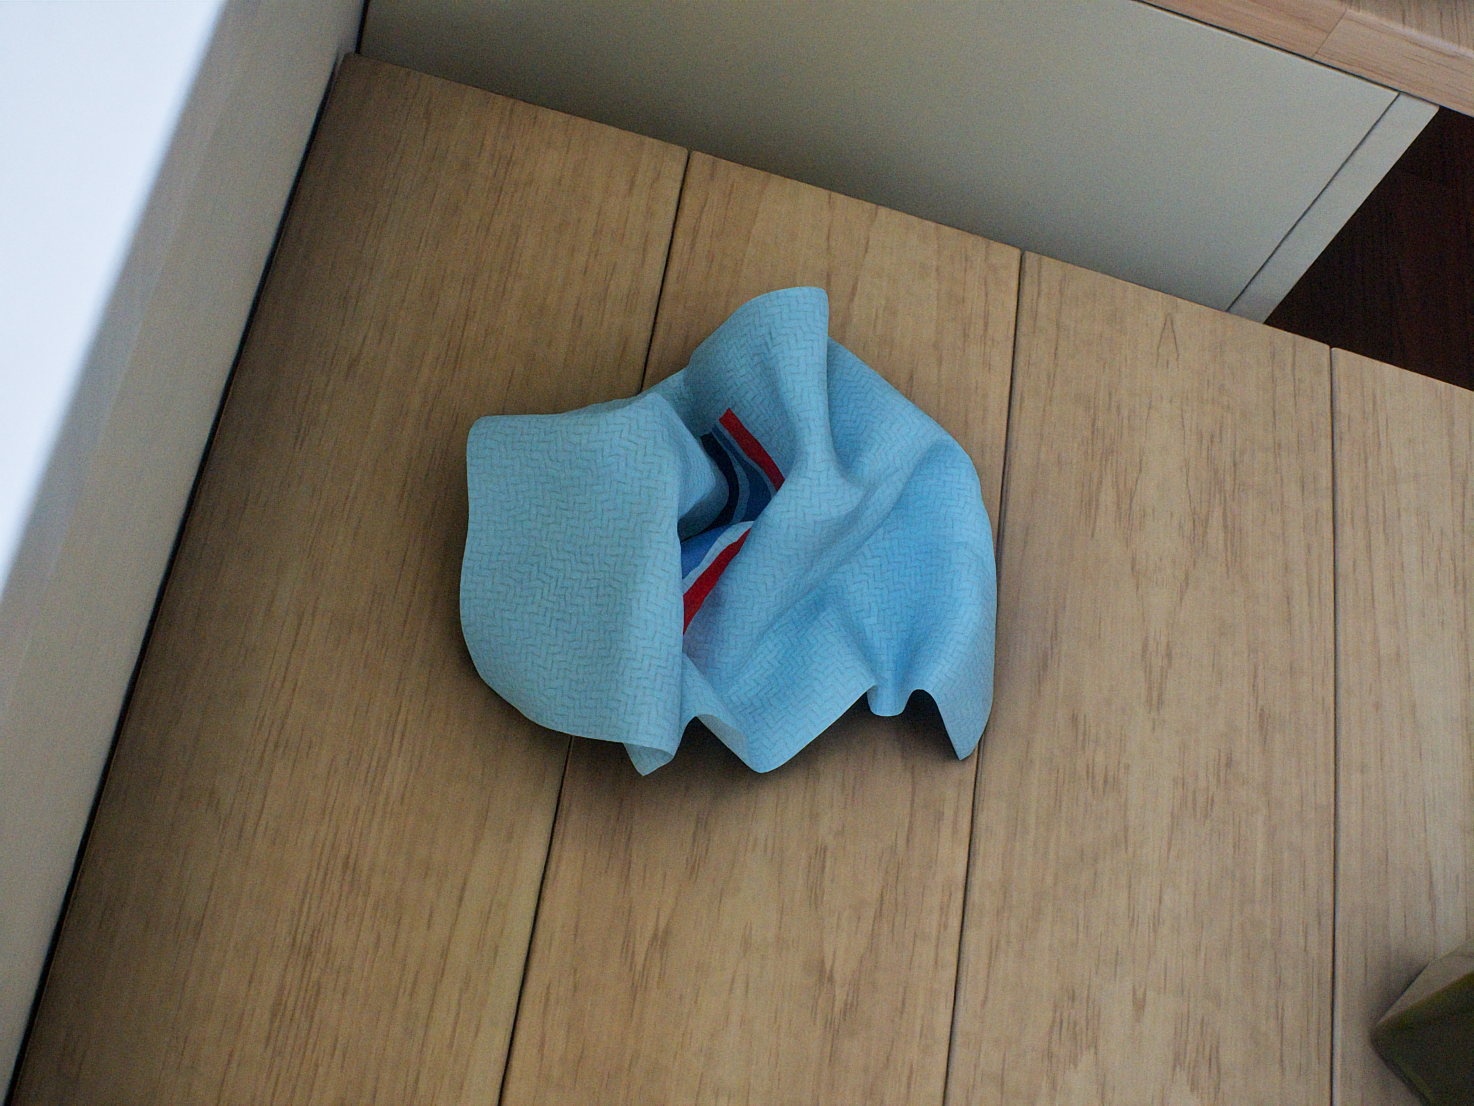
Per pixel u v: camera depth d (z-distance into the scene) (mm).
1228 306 887
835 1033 627
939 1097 626
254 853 606
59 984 572
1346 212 827
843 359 671
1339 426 799
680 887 637
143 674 623
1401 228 1949
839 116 824
